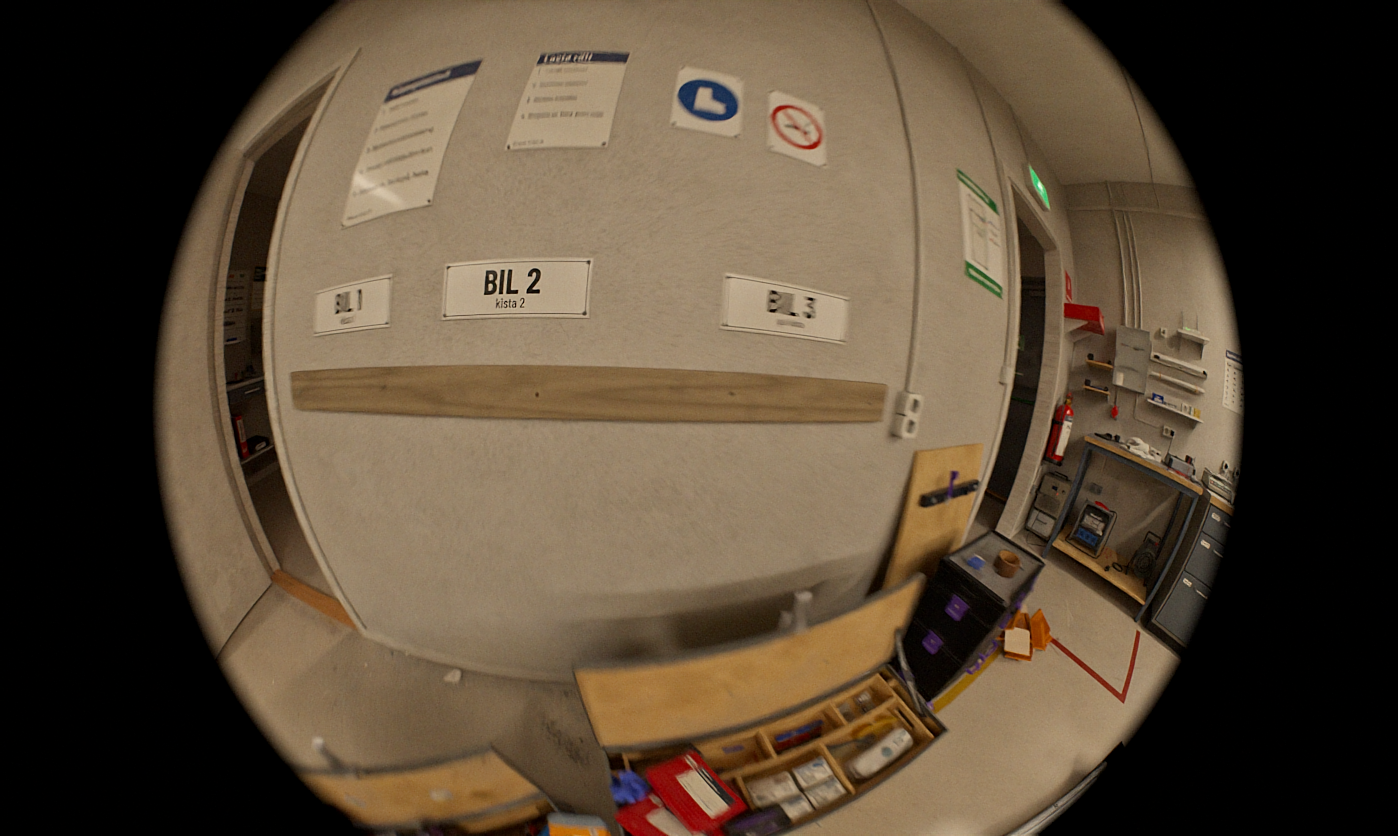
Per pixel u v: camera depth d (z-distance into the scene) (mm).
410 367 436
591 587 661
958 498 897
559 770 401
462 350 478
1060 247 937
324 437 400
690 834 182
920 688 588
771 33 410
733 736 448
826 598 886
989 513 1813
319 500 413
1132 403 691
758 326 600
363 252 353
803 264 593
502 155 398
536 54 326
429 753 260
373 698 307
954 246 686
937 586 680
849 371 681
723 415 608
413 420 475
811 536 779
